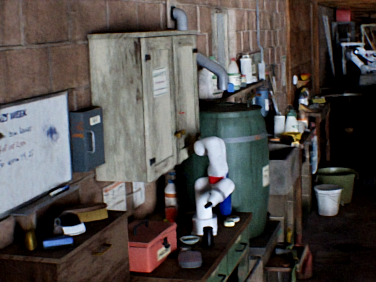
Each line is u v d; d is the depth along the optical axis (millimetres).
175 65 3402
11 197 2434
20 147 2494
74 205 2959
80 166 2926
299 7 9619
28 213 2419
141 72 3027
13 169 2447
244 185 4018
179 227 3634
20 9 2495
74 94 2949
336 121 12053
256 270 4012
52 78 2741
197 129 3825
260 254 3980
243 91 5253
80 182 3005
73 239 2481
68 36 2890
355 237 6138
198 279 2859
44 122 2670
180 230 3579
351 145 10817
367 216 6793
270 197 5432
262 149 4086
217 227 3587
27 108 2541
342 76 13143
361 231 6308
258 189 4079
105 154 3137
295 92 9223
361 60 13021
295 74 9216
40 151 2641
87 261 2482
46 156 2688
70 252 2337
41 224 2676
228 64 5996
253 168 4034
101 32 3221
